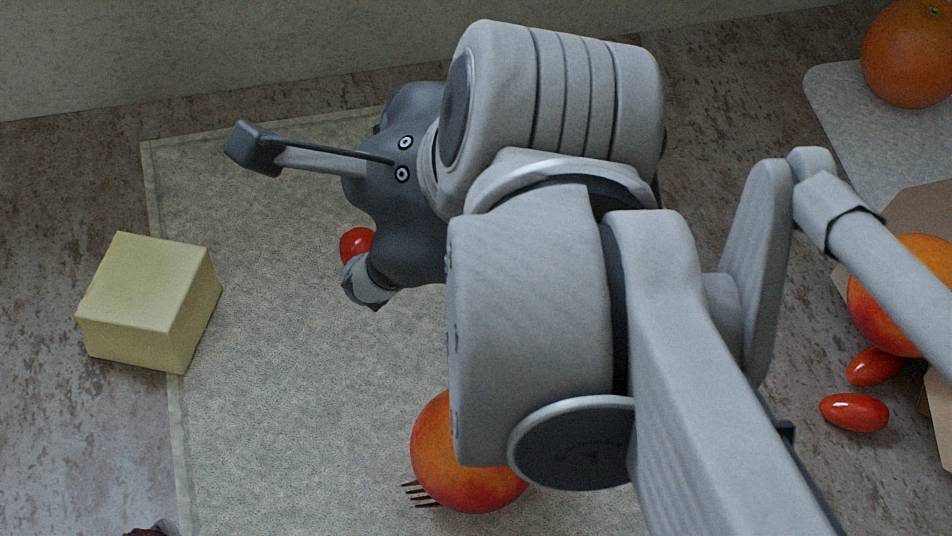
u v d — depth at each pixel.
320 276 0.872
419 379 0.823
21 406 0.805
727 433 0.313
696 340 0.361
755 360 0.407
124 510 0.762
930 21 0.927
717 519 0.289
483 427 0.394
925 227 0.869
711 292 0.417
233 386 0.816
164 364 0.811
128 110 0.968
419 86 0.613
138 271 0.812
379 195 0.592
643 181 0.442
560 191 0.423
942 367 0.282
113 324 0.790
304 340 0.839
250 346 0.835
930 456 0.802
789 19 1.055
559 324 0.386
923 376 0.774
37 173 0.926
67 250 0.883
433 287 0.869
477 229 0.405
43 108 0.957
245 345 0.836
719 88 1.002
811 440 0.806
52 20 0.898
